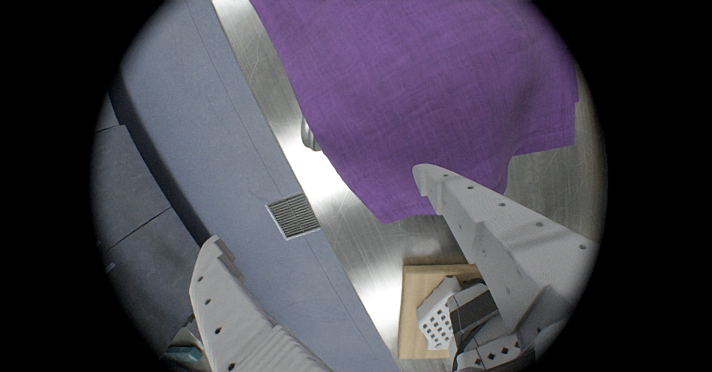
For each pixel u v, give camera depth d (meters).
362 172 0.124
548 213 0.177
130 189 0.924
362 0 0.107
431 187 0.075
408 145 0.113
